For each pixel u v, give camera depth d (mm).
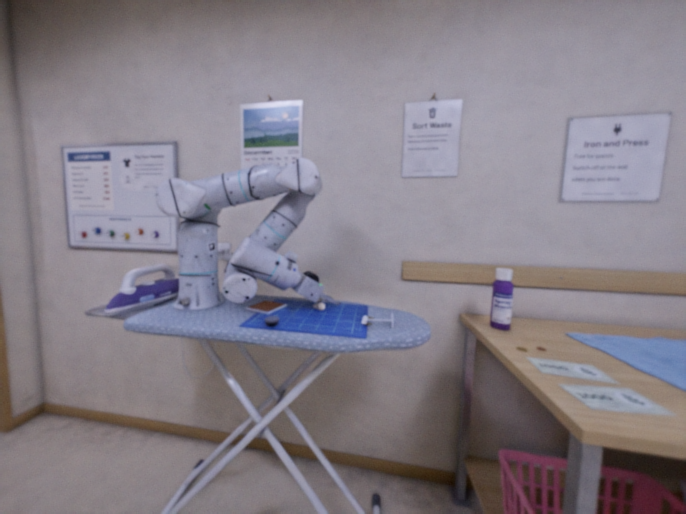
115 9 1181
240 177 728
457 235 1006
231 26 1093
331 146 1062
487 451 1057
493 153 960
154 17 1151
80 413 1420
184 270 811
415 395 1090
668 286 889
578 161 910
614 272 913
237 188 730
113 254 1300
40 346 1437
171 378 1303
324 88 1047
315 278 818
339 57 1027
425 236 1027
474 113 959
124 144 1216
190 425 1307
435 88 975
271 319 676
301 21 1041
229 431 1269
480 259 999
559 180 930
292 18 1046
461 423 1004
